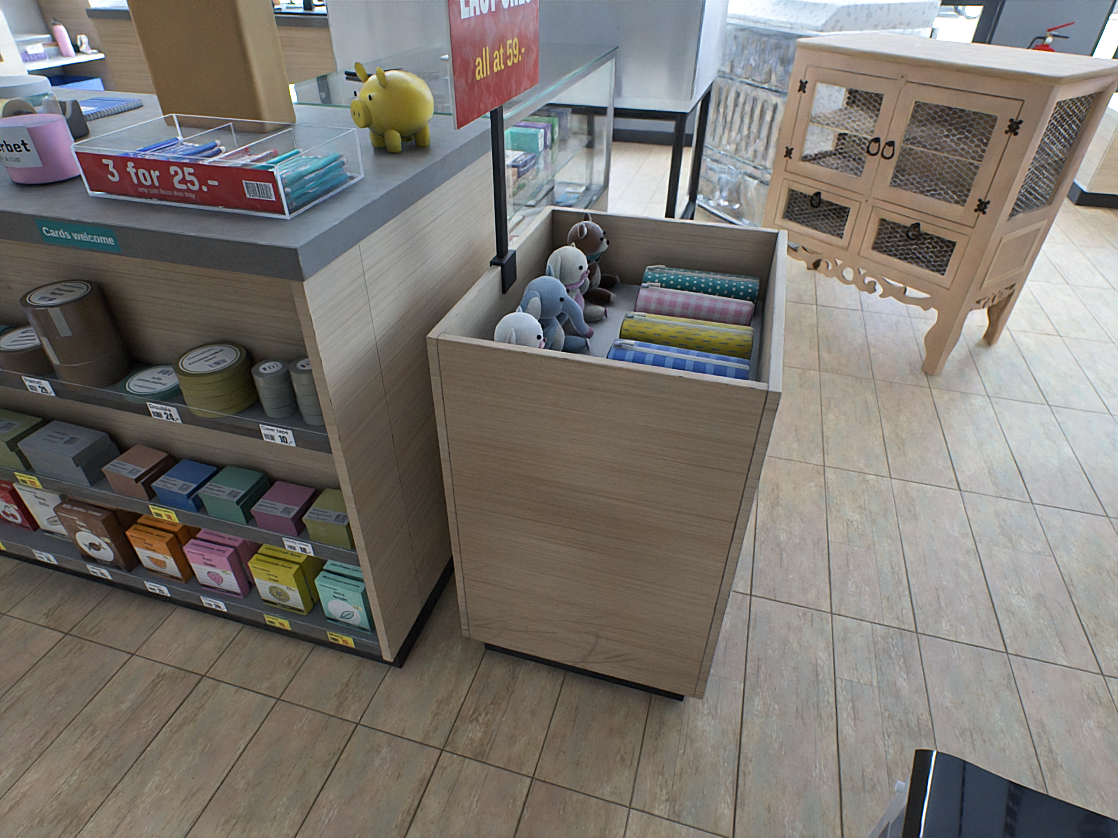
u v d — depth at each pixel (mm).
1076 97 1803
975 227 1932
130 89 3167
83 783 1132
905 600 1451
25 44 4465
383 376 987
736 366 976
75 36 4550
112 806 1103
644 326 1078
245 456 1171
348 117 1239
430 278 1081
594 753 1178
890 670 1313
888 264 2189
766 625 1397
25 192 877
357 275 870
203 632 1377
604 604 1109
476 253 1251
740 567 1524
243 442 1149
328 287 813
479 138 1145
